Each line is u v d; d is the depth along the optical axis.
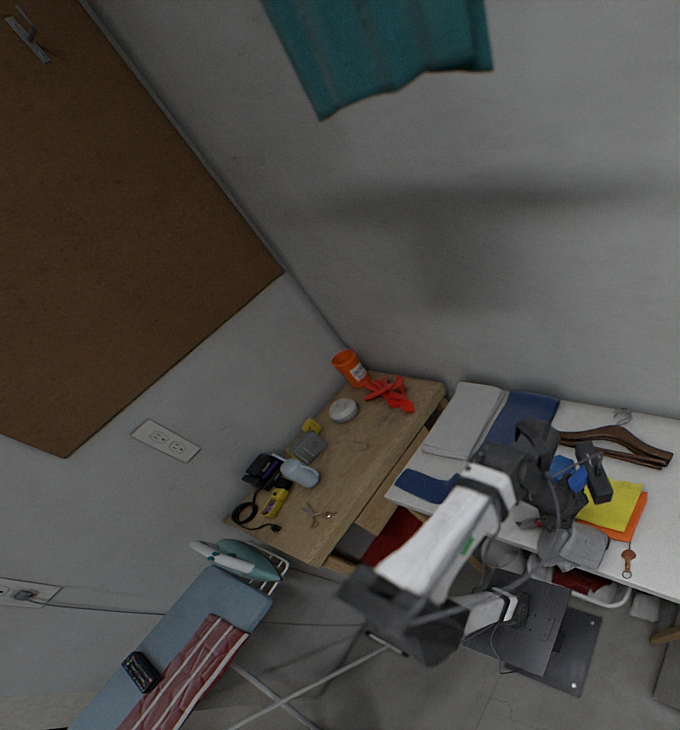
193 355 0.804
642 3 0.345
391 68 0.286
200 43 0.532
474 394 0.976
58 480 0.685
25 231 0.561
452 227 0.630
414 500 0.869
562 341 0.759
